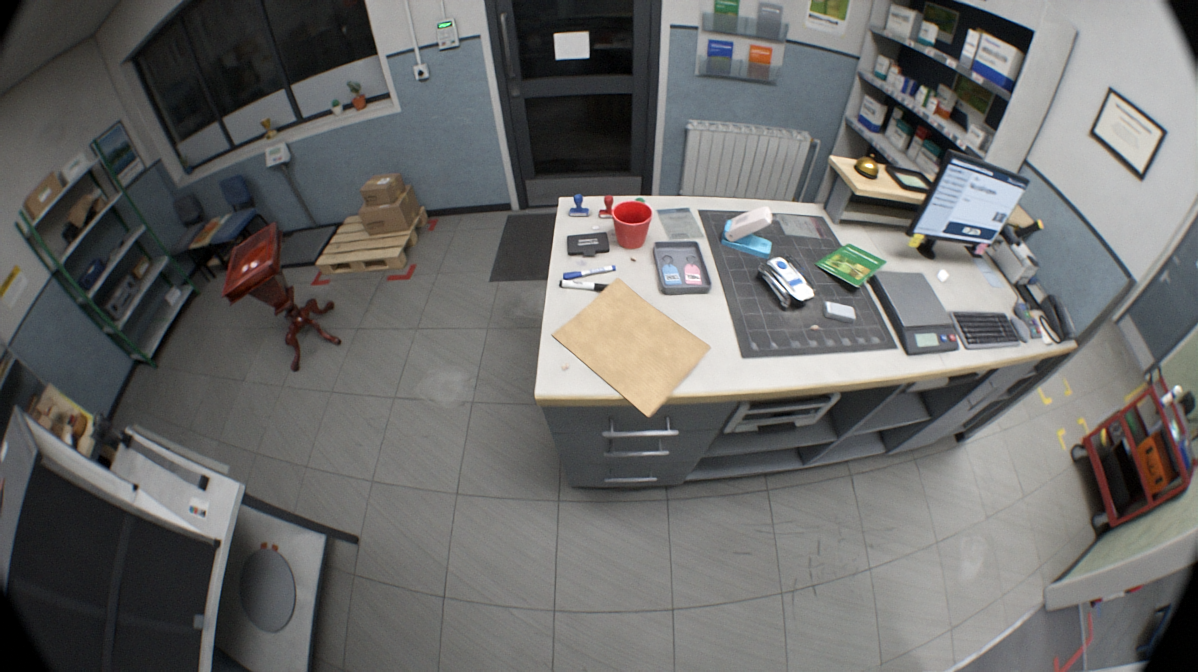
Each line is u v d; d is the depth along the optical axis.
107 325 1.440
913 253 0.974
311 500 1.349
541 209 2.706
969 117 1.051
